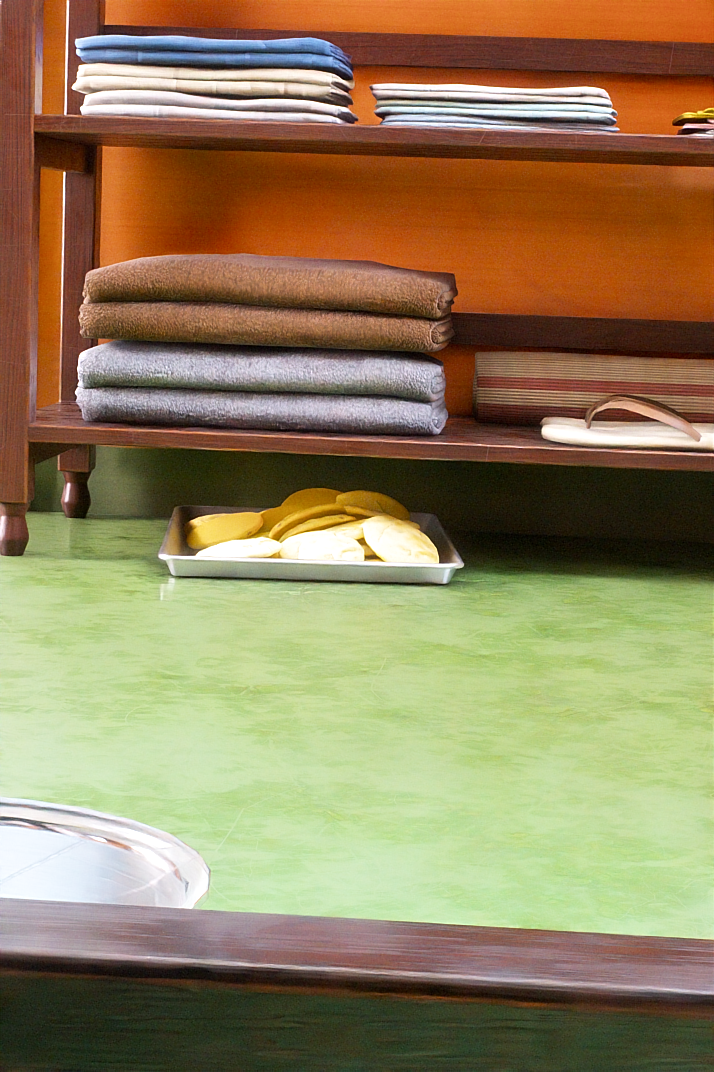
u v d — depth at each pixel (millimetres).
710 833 1475
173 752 1646
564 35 2862
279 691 1878
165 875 587
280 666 1986
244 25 2891
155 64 2607
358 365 2557
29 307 2536
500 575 2572
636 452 2504
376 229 2910
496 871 1368
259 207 2919
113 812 1472
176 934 402
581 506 2934
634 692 1929
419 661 2034
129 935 401
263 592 2389
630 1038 381
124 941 397
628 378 2764
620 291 2896
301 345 2564
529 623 2257
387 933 407
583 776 1619
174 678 1916
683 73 2819
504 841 1436
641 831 1473
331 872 1352
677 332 2859
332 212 2912
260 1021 386
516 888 1333
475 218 2899
